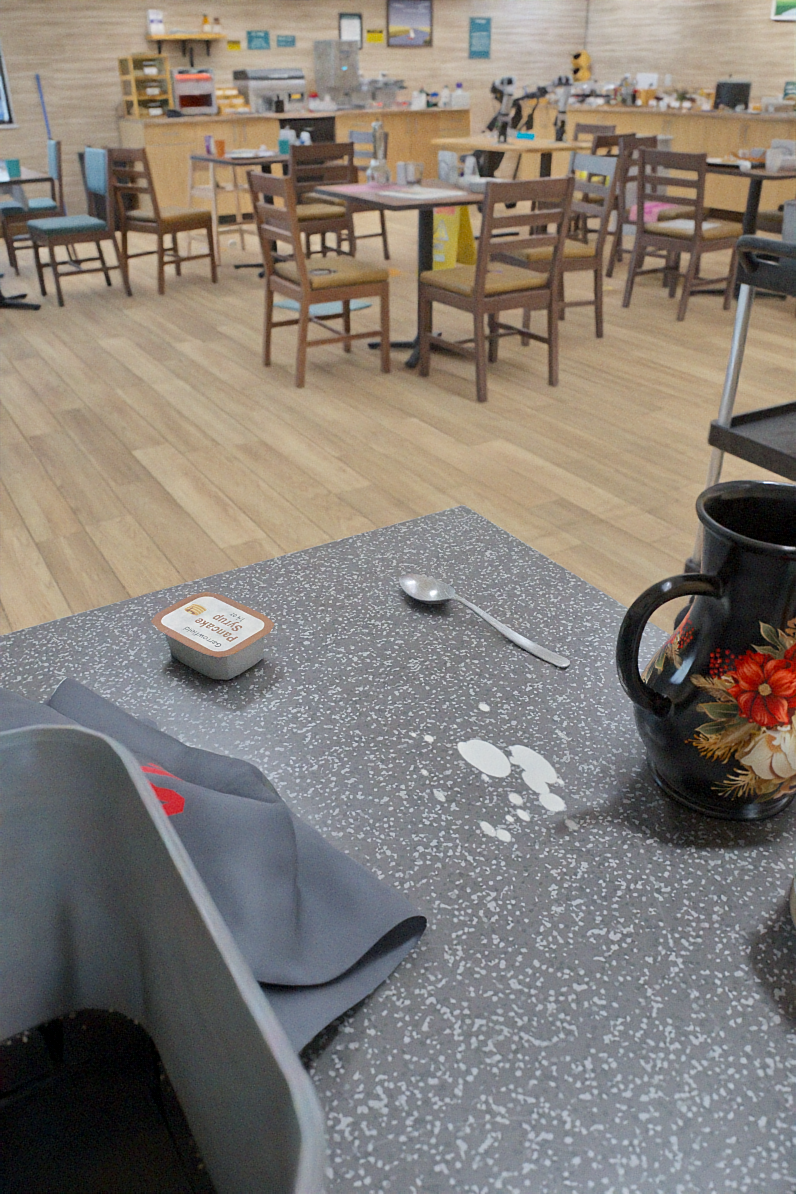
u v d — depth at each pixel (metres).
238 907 0.329
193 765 0.435
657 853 0.408
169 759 0.451
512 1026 0.335
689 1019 0.336
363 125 8.245
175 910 0.222
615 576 2.427
